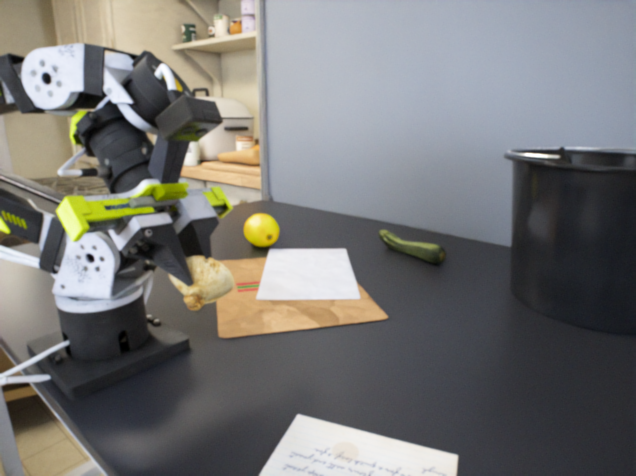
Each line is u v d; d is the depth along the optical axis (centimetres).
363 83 112.8
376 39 107.5
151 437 38.4
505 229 97.0
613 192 51.8
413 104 104.9
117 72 42.1
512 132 91.5
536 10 83.5
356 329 58.7
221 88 252.6
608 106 79.3
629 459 36.2
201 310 63.7
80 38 229.4
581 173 53.5
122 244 38.9
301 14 121.0
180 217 43.5
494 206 97.5
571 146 84.8
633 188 50.6
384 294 70.3
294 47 125.2
